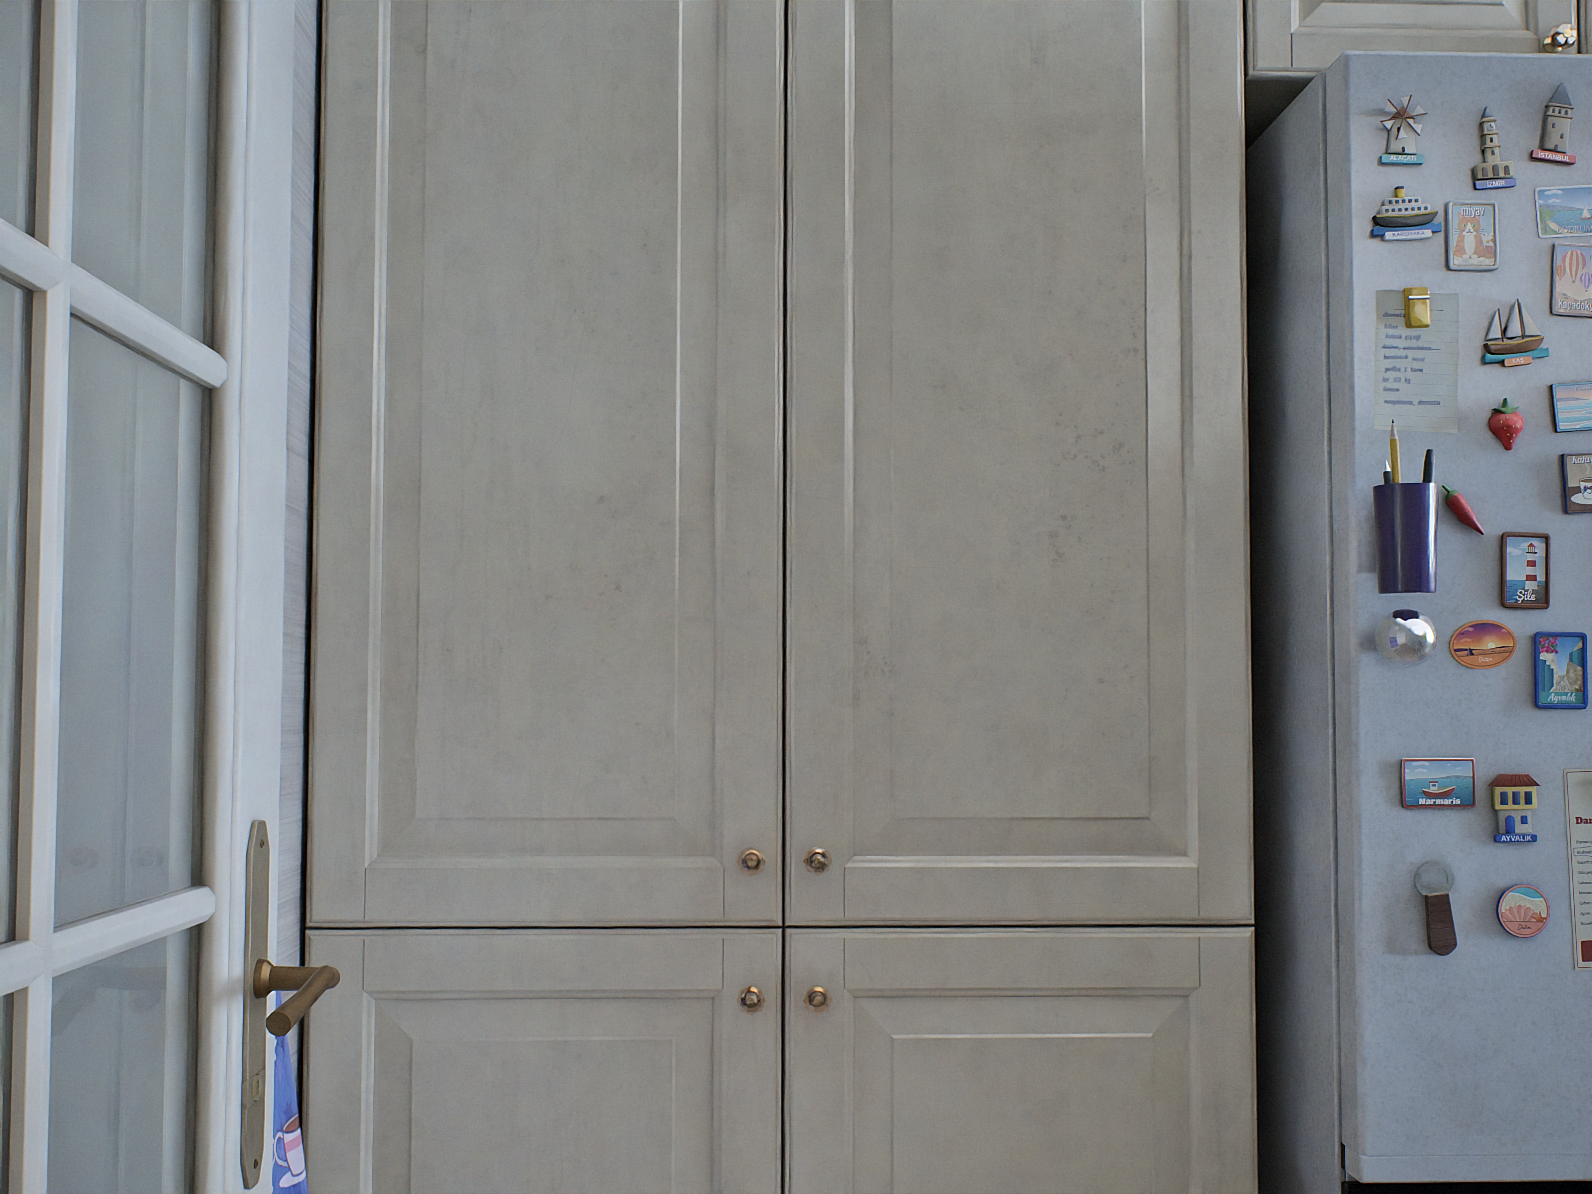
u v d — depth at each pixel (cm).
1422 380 193.8
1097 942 206.7
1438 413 193.6
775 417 208.7
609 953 204.3
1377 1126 188.9
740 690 206.7
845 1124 204.4
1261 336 224.4
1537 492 193.6
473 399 207.4
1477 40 215.0
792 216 210.4
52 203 91.0
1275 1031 217.4
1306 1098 205.8
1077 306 211.1
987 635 208.4
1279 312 217.2
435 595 205.9
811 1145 204.0
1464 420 193.7
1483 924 190.6
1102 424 210.4
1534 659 192.0
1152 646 209.4
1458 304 194.5
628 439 207.9
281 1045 151.1
